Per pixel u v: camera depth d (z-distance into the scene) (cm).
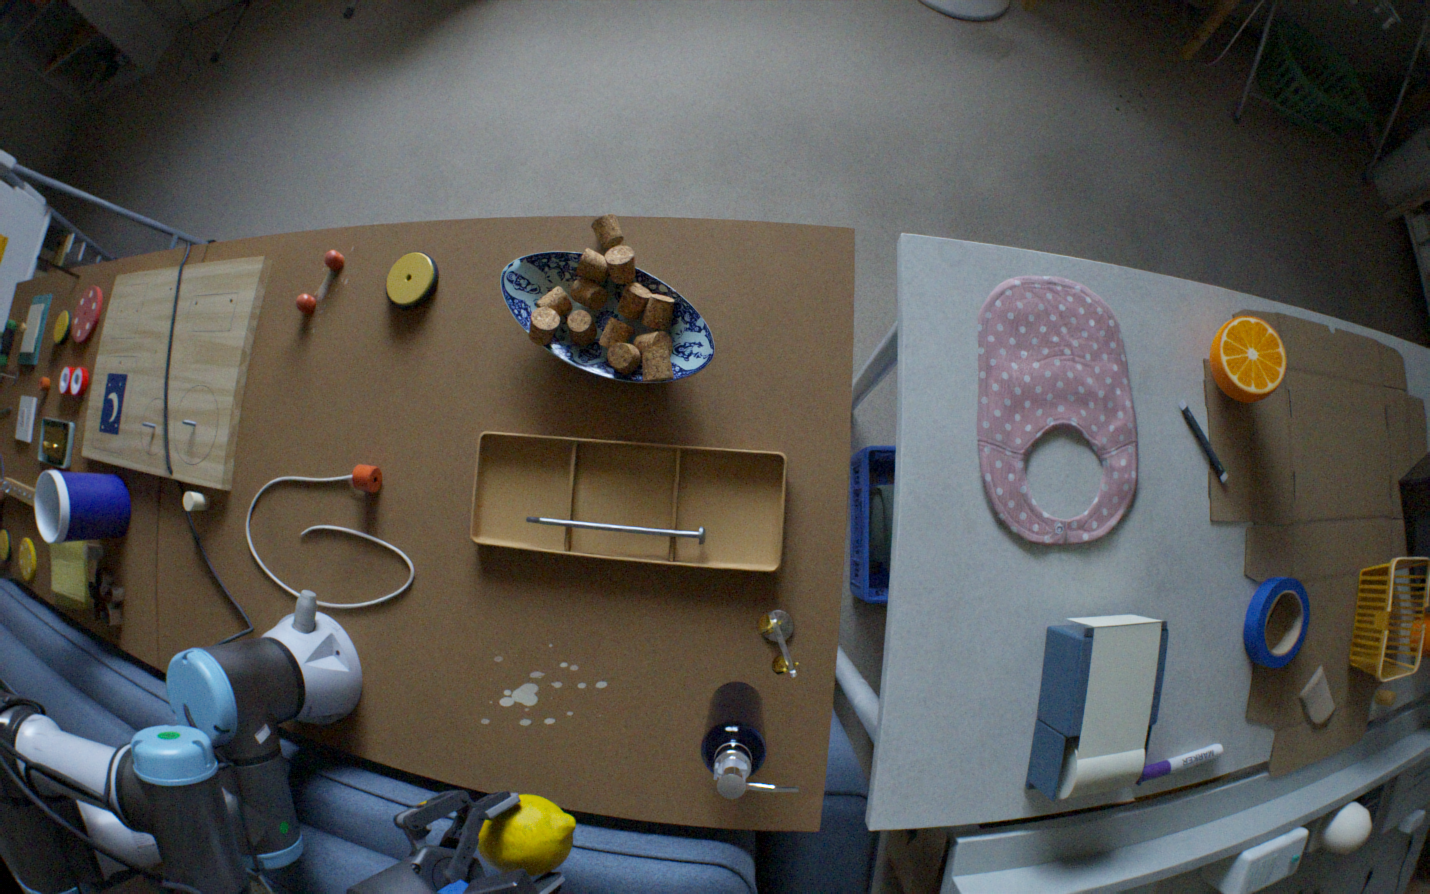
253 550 55.8
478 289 60.9
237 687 36.7
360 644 54.5
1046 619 55.0
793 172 143.5
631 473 57.3
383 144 147.3
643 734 53.4
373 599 55.4
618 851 47.9
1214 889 47.6
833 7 153.7
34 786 14.8
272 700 40.7
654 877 45.7
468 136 146.8
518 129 146.7
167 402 57.0
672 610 55.5
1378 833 45.8
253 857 32.1
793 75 148.9
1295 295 139.4
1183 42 156.0
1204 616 54.5
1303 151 149.7
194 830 20.1
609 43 151.5
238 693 36.5
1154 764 50.8
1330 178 148.2
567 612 55.4
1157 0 159.7
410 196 143.9
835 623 55.2
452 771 52.4
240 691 36.9
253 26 161.9
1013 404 58.1
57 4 105.1
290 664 45.2
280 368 59.7
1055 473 57.4
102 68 148.9
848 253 61.2
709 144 145.0
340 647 52.3
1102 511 56.4
